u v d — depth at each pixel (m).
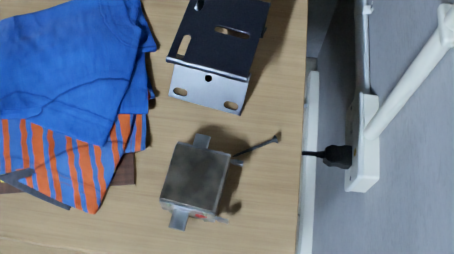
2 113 0.403
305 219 1.022
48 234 0.389
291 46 0.461
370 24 0.716
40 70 0.416
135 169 0.412
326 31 1.108
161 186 0.407
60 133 0.406
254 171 0.413
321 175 0.991
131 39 0.440
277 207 0.402
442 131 0.421
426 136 0.458
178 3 0.478
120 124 0.416
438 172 0.420
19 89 0.408
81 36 0.432
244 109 0.435
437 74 0.445
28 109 0.407
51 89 0.411
